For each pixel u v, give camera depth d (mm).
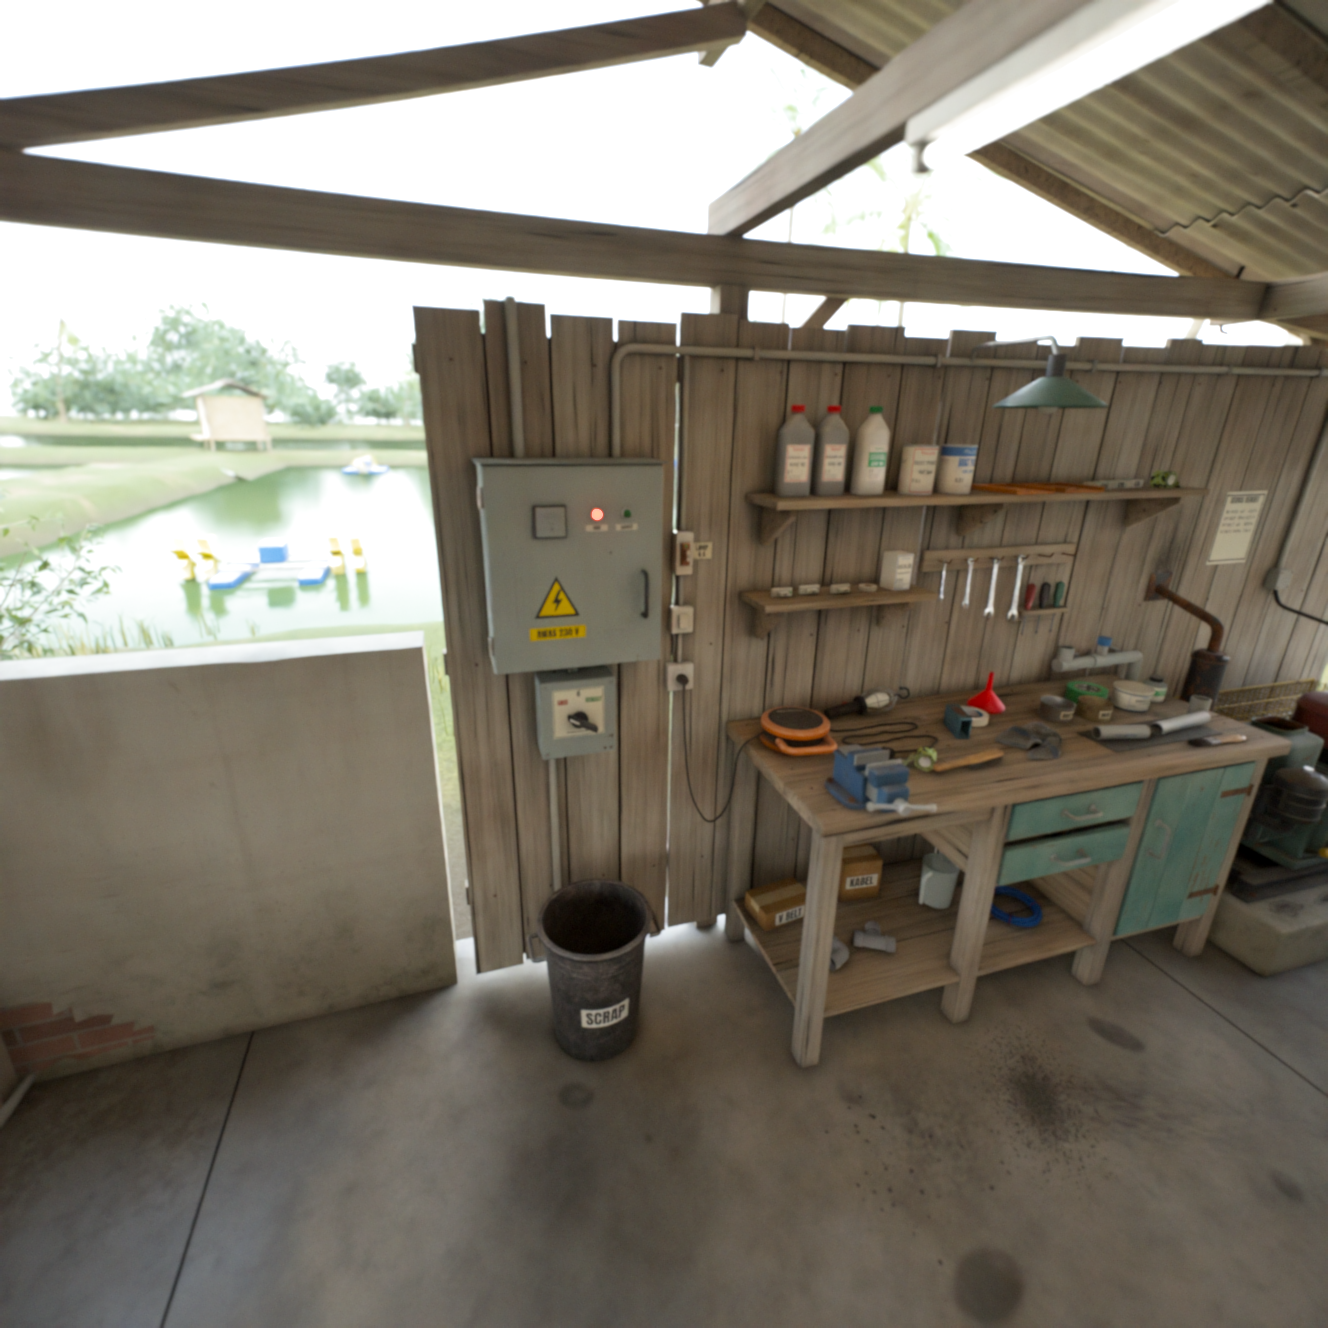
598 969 1855
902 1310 1473
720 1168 1730
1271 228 2276
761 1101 1896
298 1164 1732
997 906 2389
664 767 2225
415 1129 1814
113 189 1422
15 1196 1673
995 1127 1845
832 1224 1619
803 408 1849
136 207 1440
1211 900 2367
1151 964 2407
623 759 2167
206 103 1415
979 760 1934
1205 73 1713
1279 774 2279
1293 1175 1760
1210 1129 1861
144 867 1841
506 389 1714
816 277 1910
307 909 2022
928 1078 1973
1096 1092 1948
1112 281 2208
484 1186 1684
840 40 1917
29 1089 1924
